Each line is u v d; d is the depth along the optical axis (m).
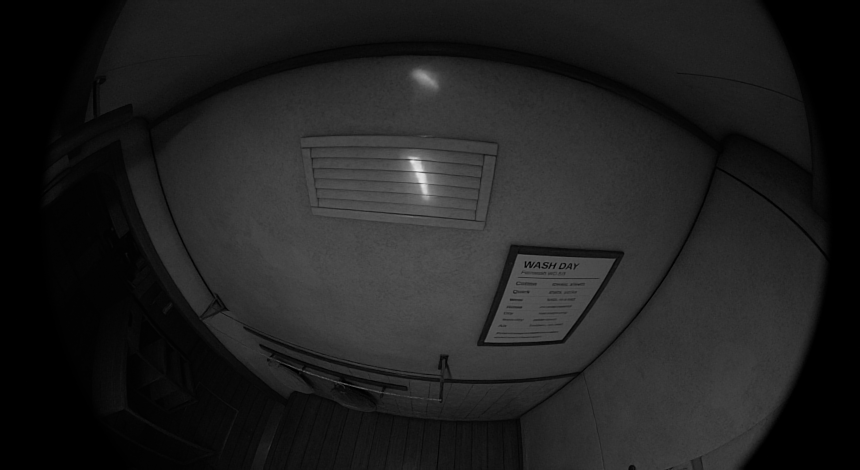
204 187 0.424
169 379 0.583
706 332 0.239
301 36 0.245
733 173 0.208
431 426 1.214
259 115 0.331
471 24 0.238
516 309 0.523
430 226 0.427
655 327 0.439
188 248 0.583
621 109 0.279
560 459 0.578
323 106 0.326
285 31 0.224
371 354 0.723
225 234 0.501
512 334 0.581
